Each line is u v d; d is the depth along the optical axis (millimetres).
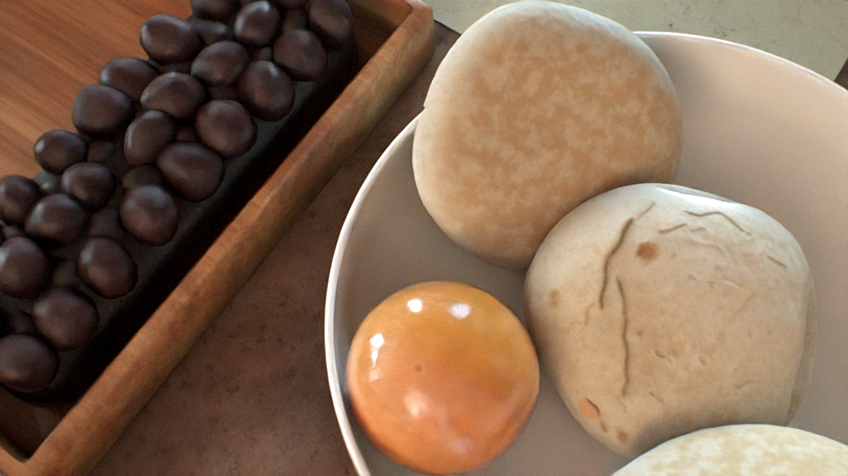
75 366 429
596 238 402
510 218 422
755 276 399
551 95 413
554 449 431
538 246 431
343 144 493
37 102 522
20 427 444
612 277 397
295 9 488
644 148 435
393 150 430
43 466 405
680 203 409
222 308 472
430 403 362
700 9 542
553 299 401
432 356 363
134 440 448
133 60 468
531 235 427
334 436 445
